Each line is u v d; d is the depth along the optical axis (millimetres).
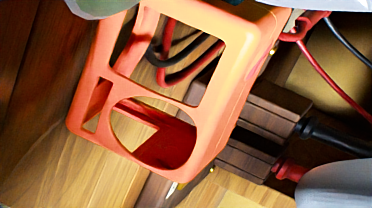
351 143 496
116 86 283
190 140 314
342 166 160
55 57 266
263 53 267
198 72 440
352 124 730
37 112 280
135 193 476
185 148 309
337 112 730
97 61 281
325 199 155
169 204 500
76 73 290
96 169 379
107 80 311
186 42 388
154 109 318
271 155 509
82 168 360
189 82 436
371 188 149
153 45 347
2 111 255
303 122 500
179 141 312
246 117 502
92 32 281
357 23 687
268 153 510
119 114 361
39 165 311
